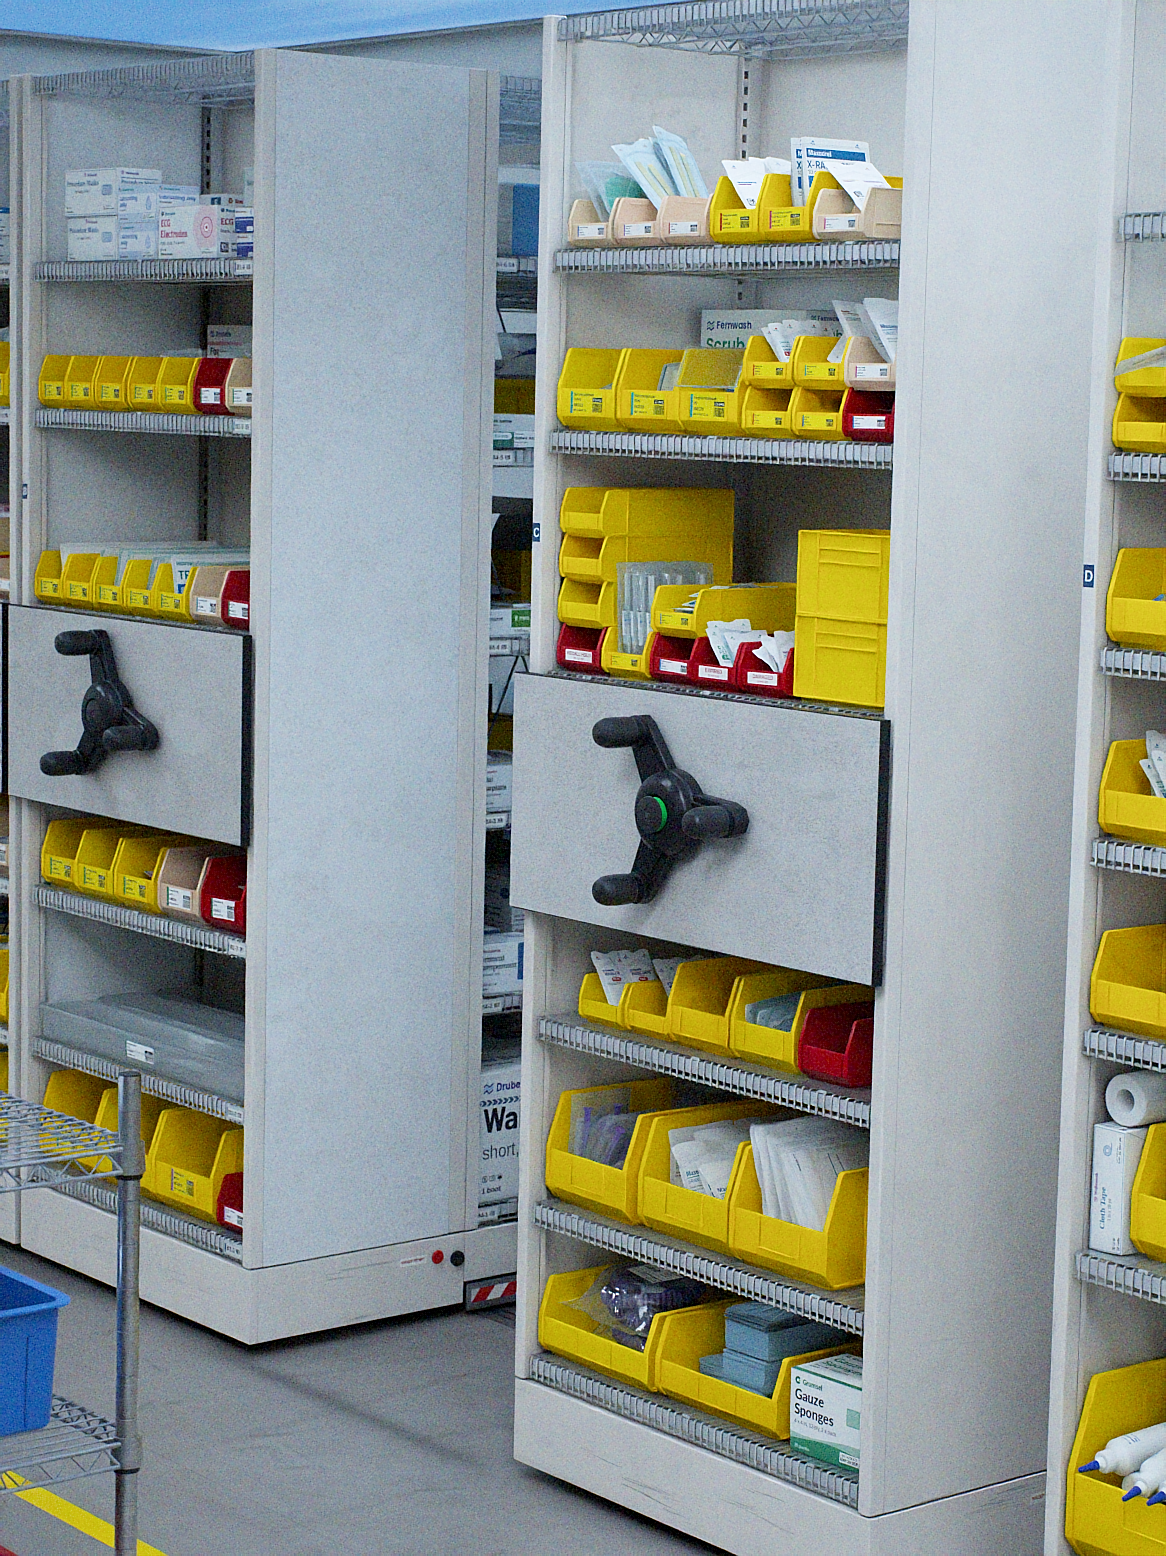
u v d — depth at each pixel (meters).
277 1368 5.969
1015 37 4.625
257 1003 5.942
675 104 5.308
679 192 5.115
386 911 6.105
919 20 4.507
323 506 5.919
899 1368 4.766
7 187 7.318
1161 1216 4.349
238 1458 5.471
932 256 4.569
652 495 5.202
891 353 4.648
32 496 6.455
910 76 4.526
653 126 5.159
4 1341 3.724
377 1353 6.074
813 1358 4.986
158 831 6.520
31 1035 6.584
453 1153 6.265
